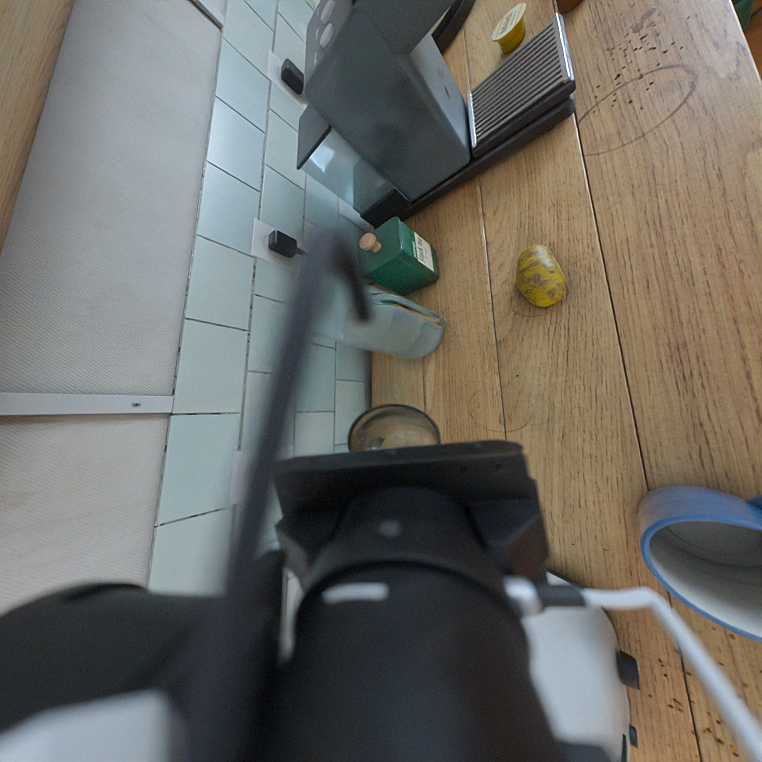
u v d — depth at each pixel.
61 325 0.241
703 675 0.059
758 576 0.181
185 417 0.293
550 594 0.078
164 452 0.278
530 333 0.320
